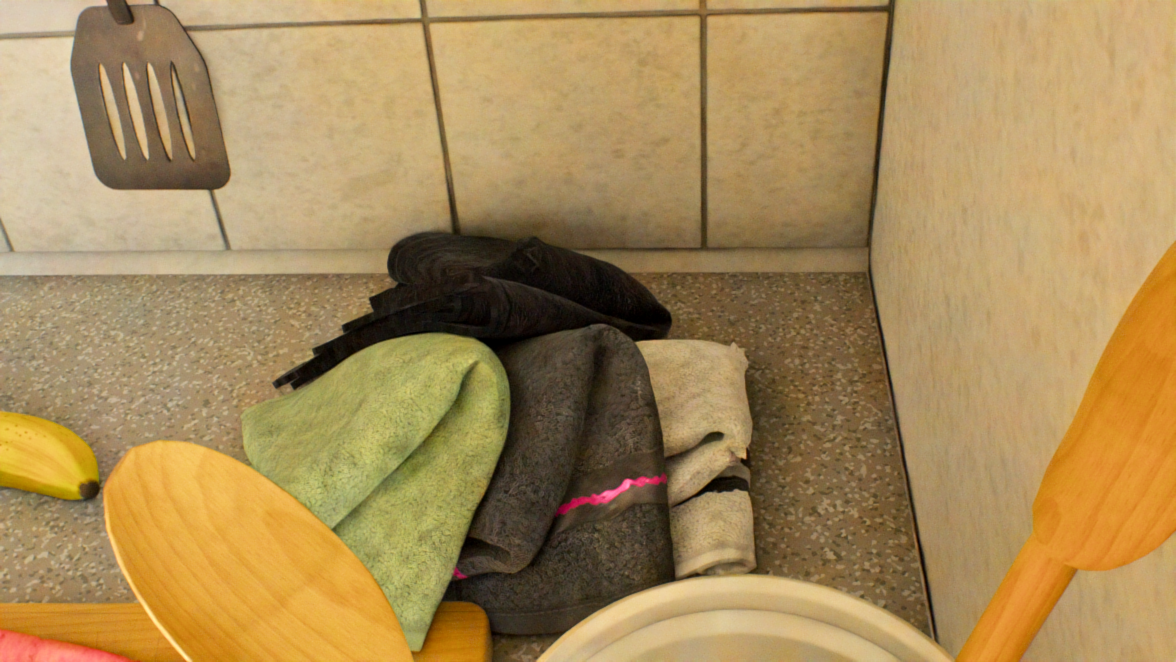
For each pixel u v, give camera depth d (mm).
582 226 698
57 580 538
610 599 486
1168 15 238
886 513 538
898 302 592
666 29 616
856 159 653
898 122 592
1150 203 249
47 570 544
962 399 439
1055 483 226
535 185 683
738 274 699
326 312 696
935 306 493
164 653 473
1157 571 243
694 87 635
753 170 664
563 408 509
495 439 489
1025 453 349
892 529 530
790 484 557
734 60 624
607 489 503
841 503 545
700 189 675
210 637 207
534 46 629
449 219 703
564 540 498
